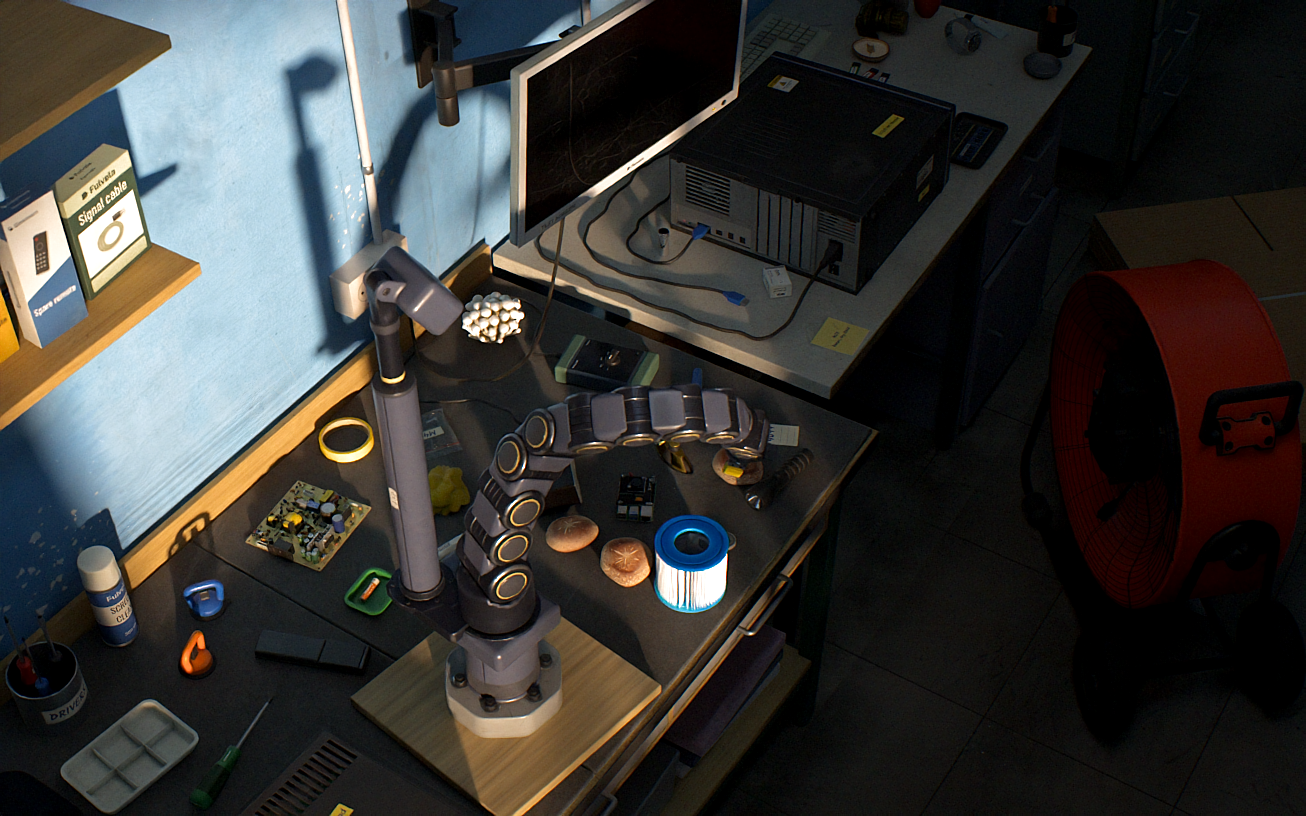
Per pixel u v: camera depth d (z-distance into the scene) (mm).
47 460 2320
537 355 2764
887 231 2725
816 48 3307
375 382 1930
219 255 2439
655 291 2820
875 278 2742
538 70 2108
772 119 2861
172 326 2417
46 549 2385
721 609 2286
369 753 2183
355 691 2296
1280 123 4144
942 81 3164
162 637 2436
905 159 2705
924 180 2794
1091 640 2802
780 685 2838
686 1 2264
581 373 2676
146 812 2194
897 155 2716
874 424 3580
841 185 2680
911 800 2828
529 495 1953
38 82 1766
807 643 2846
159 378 2437
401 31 2573
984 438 3480
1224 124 4186
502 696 2152
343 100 2526
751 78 2974
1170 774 2738
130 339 2360
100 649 2438
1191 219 3753
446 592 2136
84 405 2337
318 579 2473
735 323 2719
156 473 2510
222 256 2445
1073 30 3120
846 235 2661
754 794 2912
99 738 2280
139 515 2516
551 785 2099
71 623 2444
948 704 2971
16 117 1716
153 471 2503
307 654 2338
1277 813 2620
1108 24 3779
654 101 2342
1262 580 2602
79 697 2306
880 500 3405
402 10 2556
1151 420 2767
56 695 2268
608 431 1844
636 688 2186
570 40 2133
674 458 2510
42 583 2404
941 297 3299
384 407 1927
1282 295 3488
